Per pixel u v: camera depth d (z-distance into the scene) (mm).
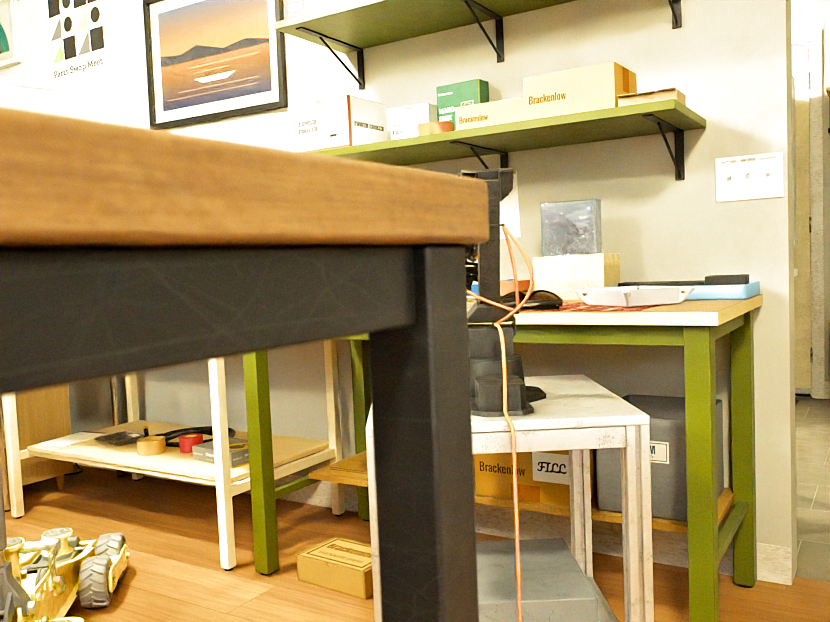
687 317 1492
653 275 2112
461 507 402
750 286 1804
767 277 1960
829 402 4275
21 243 193
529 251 2301
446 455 388
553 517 2323
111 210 210
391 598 402
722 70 1978
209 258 264
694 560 1541
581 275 2019
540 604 1397
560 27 2197
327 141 2303
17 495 2806
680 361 2091
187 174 233
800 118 4351
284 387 2865
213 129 2955
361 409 2588
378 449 399
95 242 210
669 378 2111
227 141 249
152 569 2275
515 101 1992
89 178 205
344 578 2043
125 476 3342
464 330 405
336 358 2662
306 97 2703
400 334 386
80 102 346
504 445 1292
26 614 1657
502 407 1337
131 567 2298
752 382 1945
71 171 200
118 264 233
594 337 1630
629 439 1292
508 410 1337
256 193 258
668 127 1946
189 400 3147
